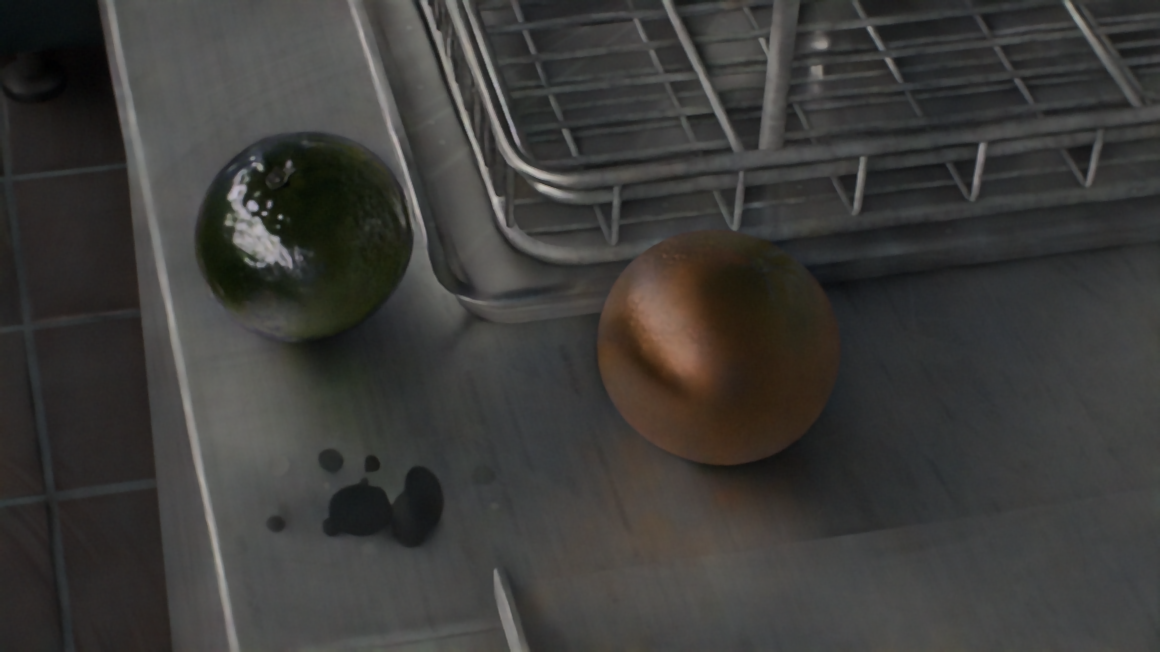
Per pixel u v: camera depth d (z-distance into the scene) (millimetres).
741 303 711
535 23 893
